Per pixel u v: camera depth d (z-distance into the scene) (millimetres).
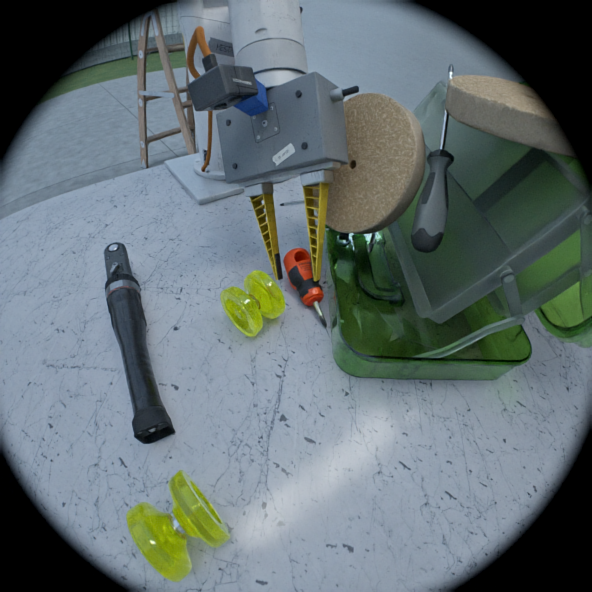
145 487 206
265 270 375
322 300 345
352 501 209
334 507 206
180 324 311
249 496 208
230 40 287
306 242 420
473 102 189
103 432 230
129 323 264
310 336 310
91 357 277
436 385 278
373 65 1515
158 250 391
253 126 272
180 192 500
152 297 334
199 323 313
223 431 240
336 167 269
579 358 305
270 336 307
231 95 205
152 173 549
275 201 493
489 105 178
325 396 266
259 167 284
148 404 218
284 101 246
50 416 233
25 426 223
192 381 268
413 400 267
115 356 280
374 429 247
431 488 216
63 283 342
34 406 237
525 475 219
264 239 338
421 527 197
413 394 271
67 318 306
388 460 230
